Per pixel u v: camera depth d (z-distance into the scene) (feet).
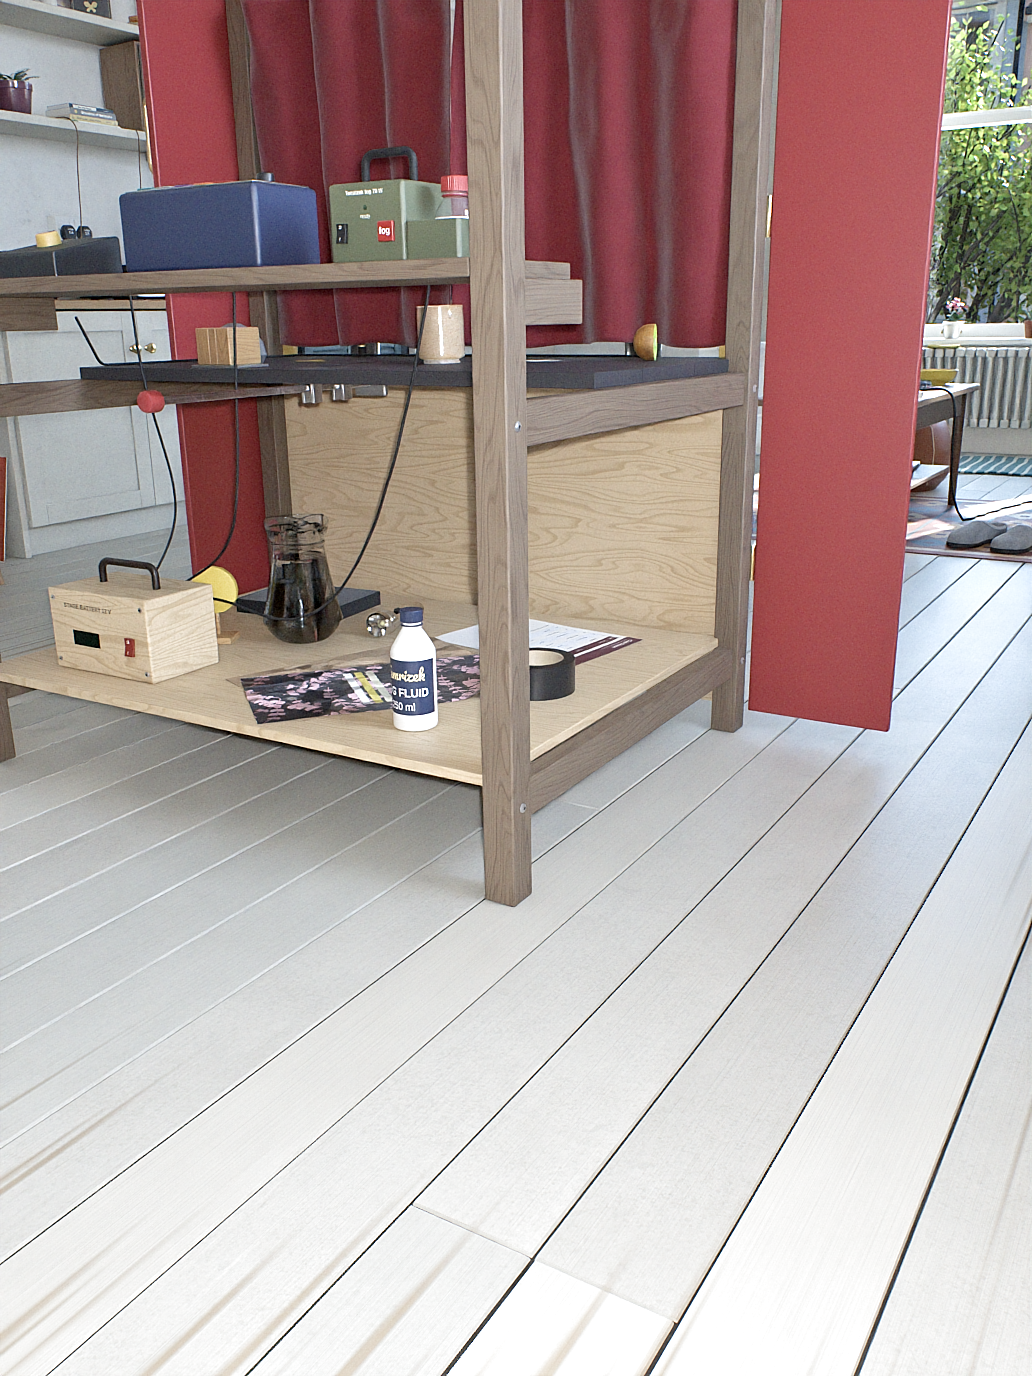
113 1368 2.702
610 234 6.246
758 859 5.164
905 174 5.621
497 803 4.672
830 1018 3.996
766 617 6.579
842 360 5.998
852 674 6.409
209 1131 3.488
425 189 4.512
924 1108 3.537
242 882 5.032
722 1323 2.796
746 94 5.760
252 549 8.077
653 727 5.777
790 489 6.315
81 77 13.208
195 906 4.832
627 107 6.064
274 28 6.937
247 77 7.241
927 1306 2.833
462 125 6.483
